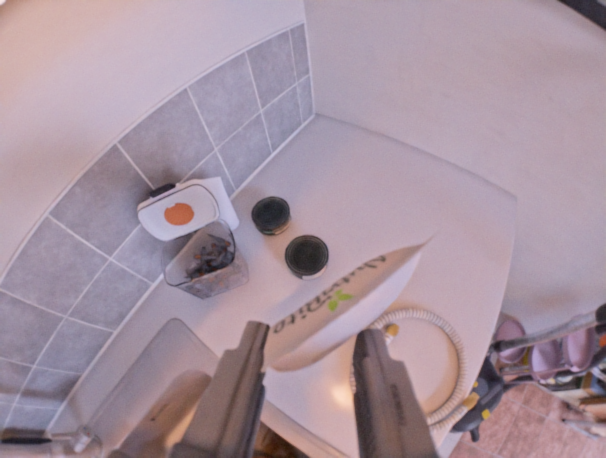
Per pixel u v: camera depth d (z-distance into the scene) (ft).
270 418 1.089
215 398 0.211
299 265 1.450
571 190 1.009
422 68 1.358
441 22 1.008
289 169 2.011
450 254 1.384
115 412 1.163
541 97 0.850
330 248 1.576
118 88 0.892
